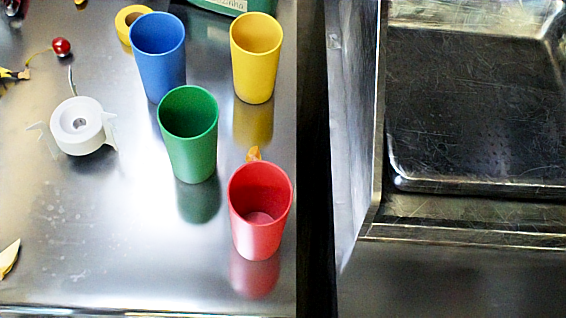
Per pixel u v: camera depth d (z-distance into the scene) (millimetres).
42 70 678
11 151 607
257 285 548
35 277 529
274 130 664
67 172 599
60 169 600
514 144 676
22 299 515
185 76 658
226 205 597
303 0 937
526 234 568
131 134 637
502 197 629
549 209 626
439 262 586
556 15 763
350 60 677
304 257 903
